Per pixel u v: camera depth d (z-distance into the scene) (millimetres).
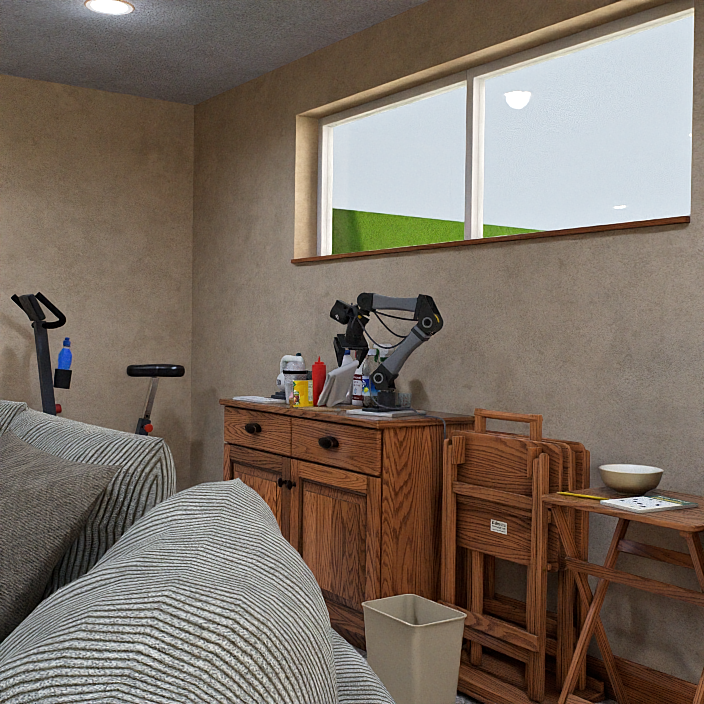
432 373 3489
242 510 1044
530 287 3076
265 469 3649
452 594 2986
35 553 1393
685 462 2589
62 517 1417
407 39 3614
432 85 3677
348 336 3349
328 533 3277
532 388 3068
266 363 4516
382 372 3262
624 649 2760
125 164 4968
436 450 3173
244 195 4701
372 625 2702
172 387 5151
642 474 2450
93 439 1641
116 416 4973
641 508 2258
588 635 2523
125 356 4993
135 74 4574
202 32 3918
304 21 3763
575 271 2917
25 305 4405
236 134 4772
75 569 1518
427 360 3513
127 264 4988
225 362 4870
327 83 4077
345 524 3190
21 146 4659
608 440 2810
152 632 619
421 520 3143
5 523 1436
